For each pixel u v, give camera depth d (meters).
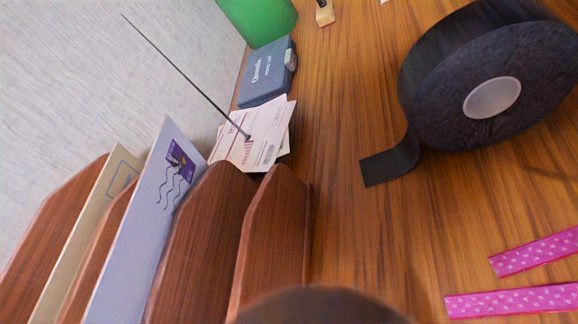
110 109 0.255
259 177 0.284
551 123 0.178
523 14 0.131
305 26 0.391
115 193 0.182
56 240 0.173
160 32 0.326
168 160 0.172
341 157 0.247
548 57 0.142
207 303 0.170
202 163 0.208
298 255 0.201
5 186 0.182
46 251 0.168
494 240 0.162
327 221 0.222
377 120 0.248
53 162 0.209
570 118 0.174
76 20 0.247
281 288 0.176
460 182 0.188
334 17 0.354
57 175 0.209
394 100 0.250
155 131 0.290
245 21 0.380
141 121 0.279
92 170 0.201
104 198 0.174
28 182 0.193
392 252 0.187
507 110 0.167
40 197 0.197
